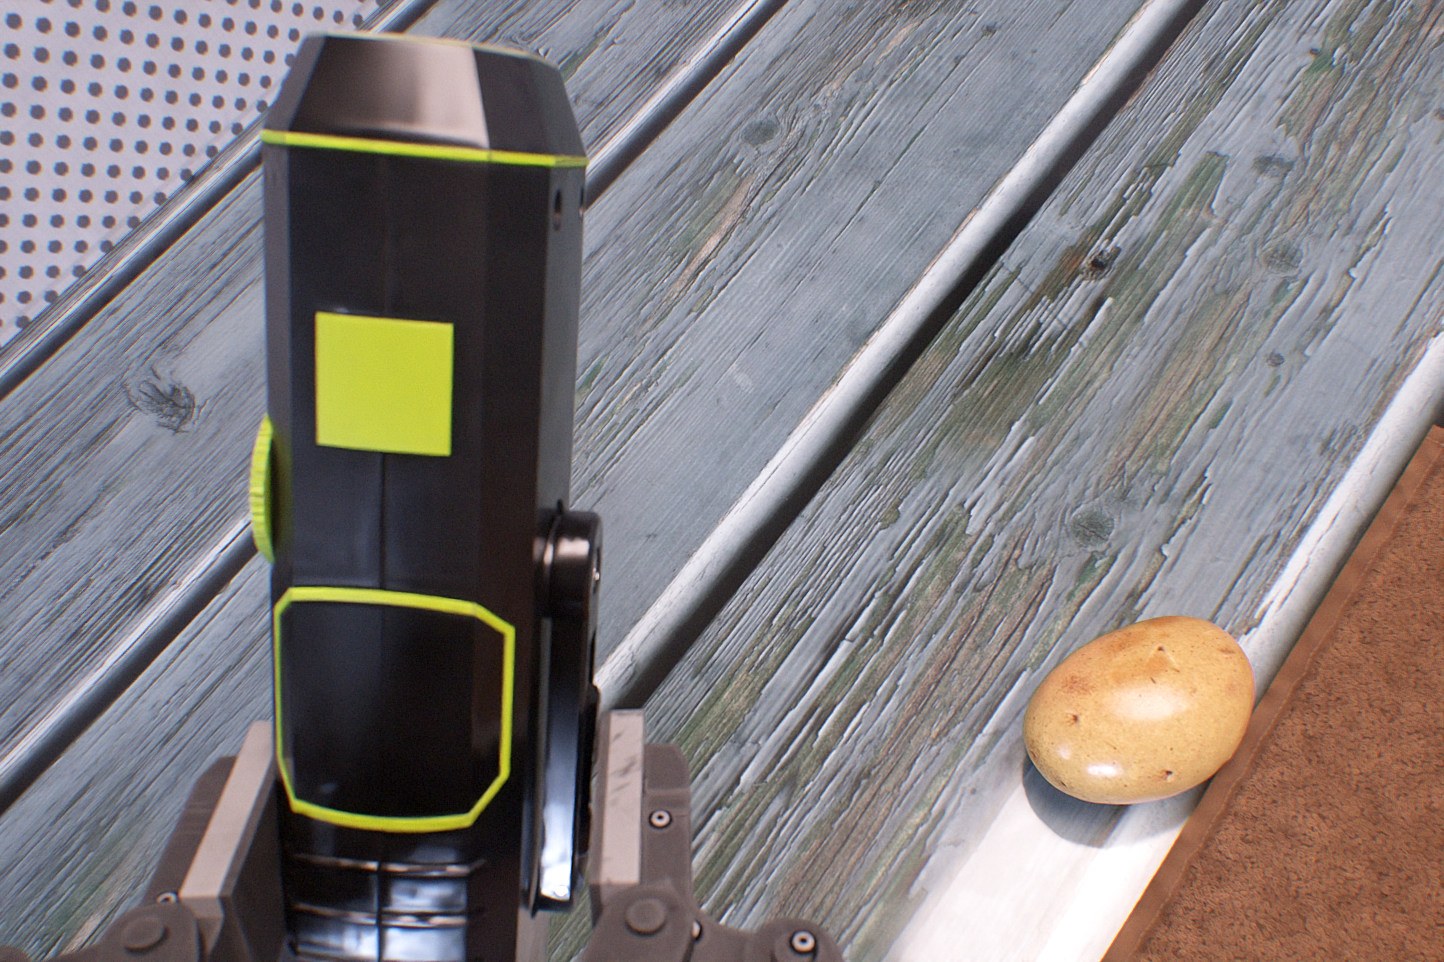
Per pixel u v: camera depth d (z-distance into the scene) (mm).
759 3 741
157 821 549
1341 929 433
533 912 206
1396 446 523
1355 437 529
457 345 155
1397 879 438
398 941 178
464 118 149
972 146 652
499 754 175
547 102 162
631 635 549
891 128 670
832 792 497
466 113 149
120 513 641
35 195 694
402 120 148
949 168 648
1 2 635
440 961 179
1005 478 551
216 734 565
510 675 172
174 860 172
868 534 551
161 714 576
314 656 166
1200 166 617
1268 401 545
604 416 611
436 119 148
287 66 780
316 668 167
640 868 170
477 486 160
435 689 167
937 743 498
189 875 165
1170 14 672
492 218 152
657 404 609
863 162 662
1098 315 585
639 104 718
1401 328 550
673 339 627
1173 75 650
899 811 488
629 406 611
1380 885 438
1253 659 490
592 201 686
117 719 579
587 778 198
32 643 610
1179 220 603
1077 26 681
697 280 643
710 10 747
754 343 616
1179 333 571
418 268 152
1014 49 681
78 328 716
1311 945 433
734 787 505
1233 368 557
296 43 777
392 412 156
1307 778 460
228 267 717
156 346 696
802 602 541
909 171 652
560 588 182
